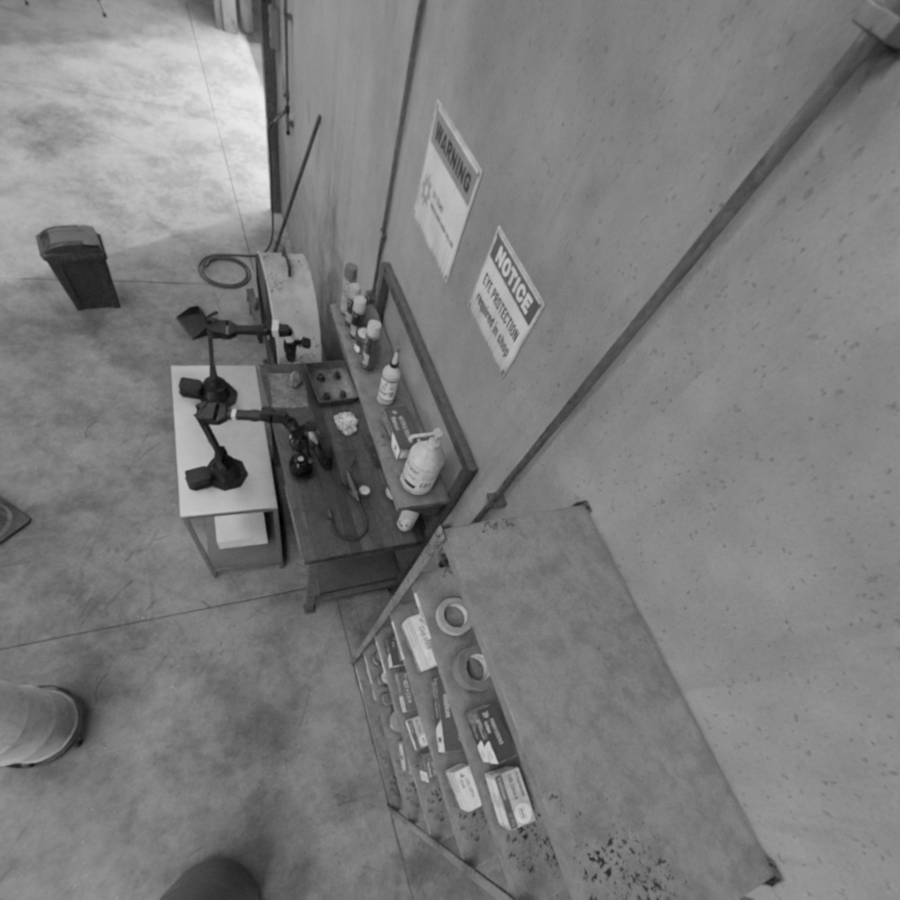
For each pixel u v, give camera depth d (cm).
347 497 211.9
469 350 152.1
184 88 502.3
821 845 74.7
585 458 109.8
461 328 154.4
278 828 222.9
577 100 92.9
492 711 106.0
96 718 224.8
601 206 92.1
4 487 263.6
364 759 245.9
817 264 61.3
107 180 403.7
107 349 323.7
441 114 141.0
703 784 86.7
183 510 196.6
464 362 156.8
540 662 89.8
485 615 91.4
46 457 277.6
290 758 237.5
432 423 192.1
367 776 242.6
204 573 269.6
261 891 210.6
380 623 171.8
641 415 92.3
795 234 62.9
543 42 98.4
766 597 75.6
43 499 265.9
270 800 227.2
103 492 276.6
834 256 59.5
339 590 264.5
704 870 79.6
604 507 106.8
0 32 464.6
